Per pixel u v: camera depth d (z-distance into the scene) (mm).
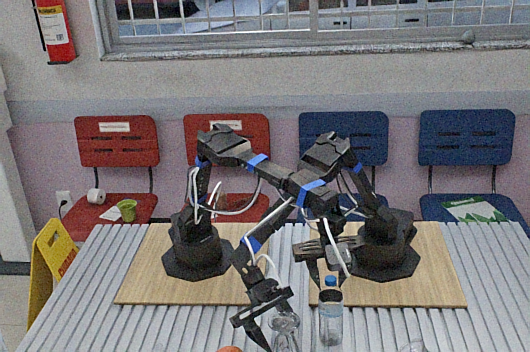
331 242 1051
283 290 1246
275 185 1223
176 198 3125
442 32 2631
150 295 1482
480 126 2650
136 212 2782
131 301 1465
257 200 2782
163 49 2816
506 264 1521
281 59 2693
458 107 2689
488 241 1621
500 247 1608
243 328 1365
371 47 2624
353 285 1466
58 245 2440
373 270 1502
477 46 2543
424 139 2705
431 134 2694
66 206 3221
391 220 1447
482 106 2674
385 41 2671
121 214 2684
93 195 2839
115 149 2924
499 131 2649
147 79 2819
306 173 1217
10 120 2926
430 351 1262
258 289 1162
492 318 1342
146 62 2779
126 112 2904
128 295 1488
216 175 3028
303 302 1436
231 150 1298
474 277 1481
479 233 1659
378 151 2754
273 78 2741
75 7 2692
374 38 2674
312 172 1222
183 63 2759
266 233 1260
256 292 1169
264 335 1339
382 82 2688
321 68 2691
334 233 1159
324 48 2661
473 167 2835
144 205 2839
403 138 2807
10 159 2973
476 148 2697
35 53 2824
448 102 2684
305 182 1184
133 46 2830
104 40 2829
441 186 2904
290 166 2952
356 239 1211
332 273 1516
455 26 2615
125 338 1360
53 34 2614
